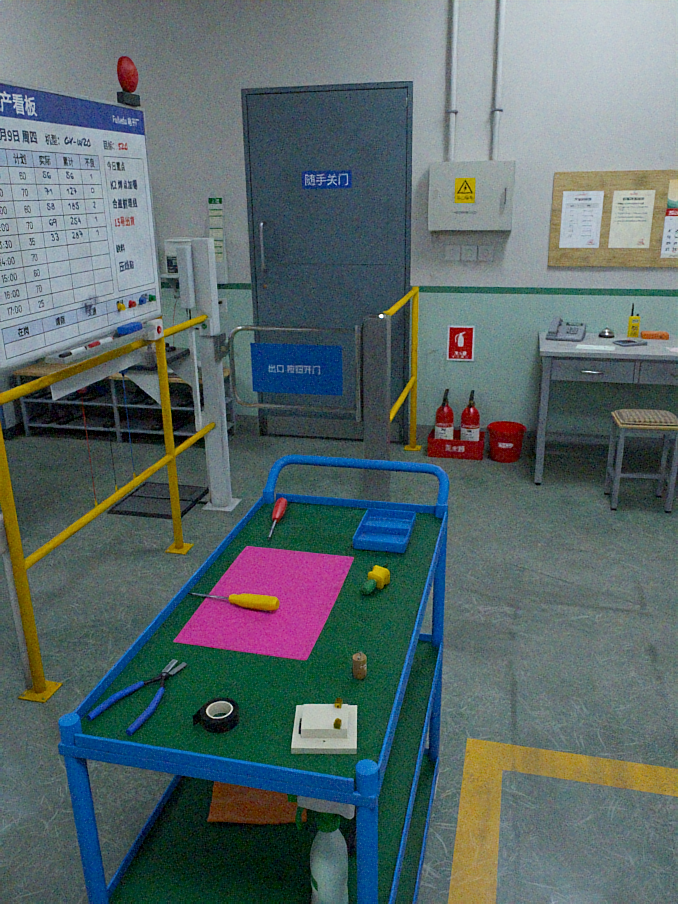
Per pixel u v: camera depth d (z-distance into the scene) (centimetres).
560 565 320.9
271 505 176.0
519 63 392.0
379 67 408.0
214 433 370.7
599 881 174.8
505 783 204.0
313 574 143.9
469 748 216.8
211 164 446.2
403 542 155.7
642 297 414.8
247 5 413.3
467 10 389.6
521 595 297.8
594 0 375.4
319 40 410.6
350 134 422.8
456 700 237.3
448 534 351.2
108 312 264.0
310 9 406.7
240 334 476.8
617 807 195.6
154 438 494.3
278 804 133.6
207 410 367.5
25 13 442.8
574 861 180.1
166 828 129.2
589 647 263.6
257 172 441.9
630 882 174.5
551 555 329.8
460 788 202.5
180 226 463.0
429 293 441.1
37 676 240.4
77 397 490.8
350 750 98.0
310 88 419.9
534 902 169.9
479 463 441.1
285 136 431.3
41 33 444.4
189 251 340.7
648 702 235.1
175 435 499.8
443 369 453.8
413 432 463.1
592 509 376.1
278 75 421.4
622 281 414.6
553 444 453.0
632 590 300.3
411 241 433.9
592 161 398.9
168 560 330.2
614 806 195.9
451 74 397.1
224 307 472.3
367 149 423.3
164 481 420.5
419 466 174.6
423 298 442.8
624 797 198.7
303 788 93.4
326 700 108.5
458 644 266.4
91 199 249.5
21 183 214.7
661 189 394.4
